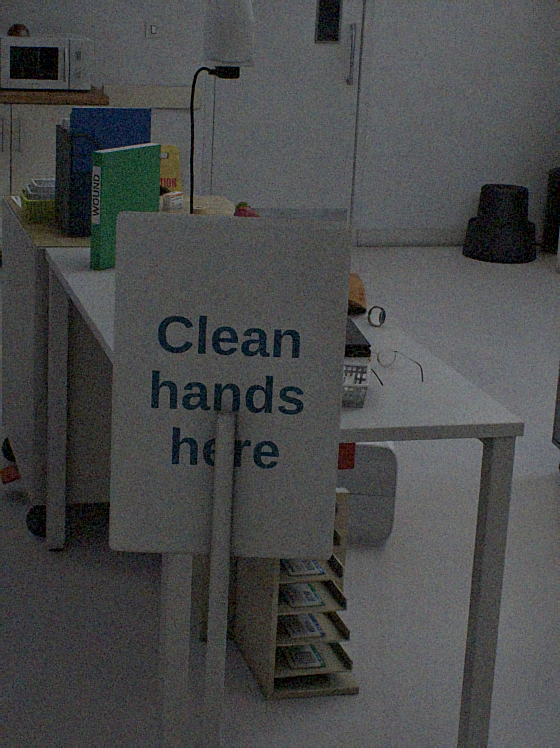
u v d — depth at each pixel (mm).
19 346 5051
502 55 9456
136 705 3939
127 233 1804
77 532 5001
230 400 1856
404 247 9582
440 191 9586
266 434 1867
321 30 9148
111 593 4571
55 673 4081
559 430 5625
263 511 1893
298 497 1888
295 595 4033
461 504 5408
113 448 1874
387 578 4772
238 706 3960
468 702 3411
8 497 5263
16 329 5117
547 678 4189
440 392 3419
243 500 1889
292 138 9280
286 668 4024
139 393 1854
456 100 9458
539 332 7744
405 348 3755
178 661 3201
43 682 4031
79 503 5242
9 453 5567
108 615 4429
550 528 5233
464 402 3357
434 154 9513
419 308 8100
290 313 1829
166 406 1858
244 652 4197
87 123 4716
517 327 7818
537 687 4137
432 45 9330
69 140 4704
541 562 4950
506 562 4936
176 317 1830
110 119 4734
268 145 9255
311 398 1856
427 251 9500
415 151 9478
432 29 9304
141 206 4490
